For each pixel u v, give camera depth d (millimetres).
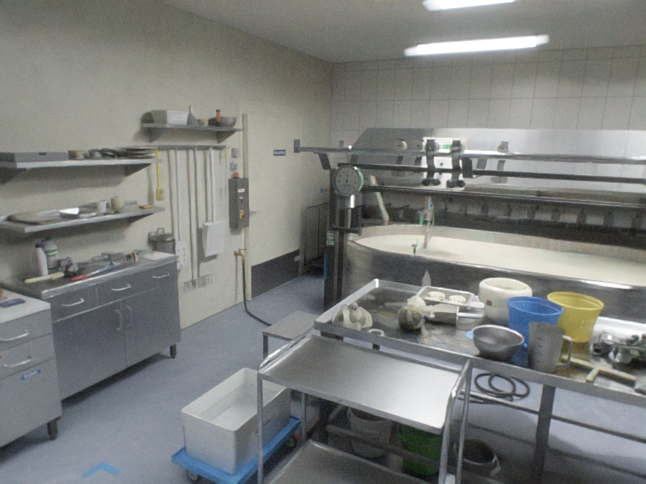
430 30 4423
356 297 2953
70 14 3104
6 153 2686
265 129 5090
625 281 3754
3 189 2874
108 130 3468
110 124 3477
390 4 3629
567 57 5099
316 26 4389
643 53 4781
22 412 2560
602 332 2534
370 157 4477
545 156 1945
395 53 5603
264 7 3805
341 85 6399
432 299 2791
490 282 2743
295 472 2311
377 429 2647
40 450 2699
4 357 2436
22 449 2703
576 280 3332
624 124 4972
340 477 2285
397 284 3202
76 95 3213
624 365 2154
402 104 6053
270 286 5587
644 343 2406
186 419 2393
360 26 4343
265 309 5038
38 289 2781
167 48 3859
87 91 3281
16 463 2587
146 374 3593
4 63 2789
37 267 2995
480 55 5505
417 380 1991
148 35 3675
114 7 3383
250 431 2381
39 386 2628
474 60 5546
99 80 3352
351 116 6417
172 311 3715
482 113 5617
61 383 2931
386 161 4409
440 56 5716
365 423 2643
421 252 4565
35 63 2946
